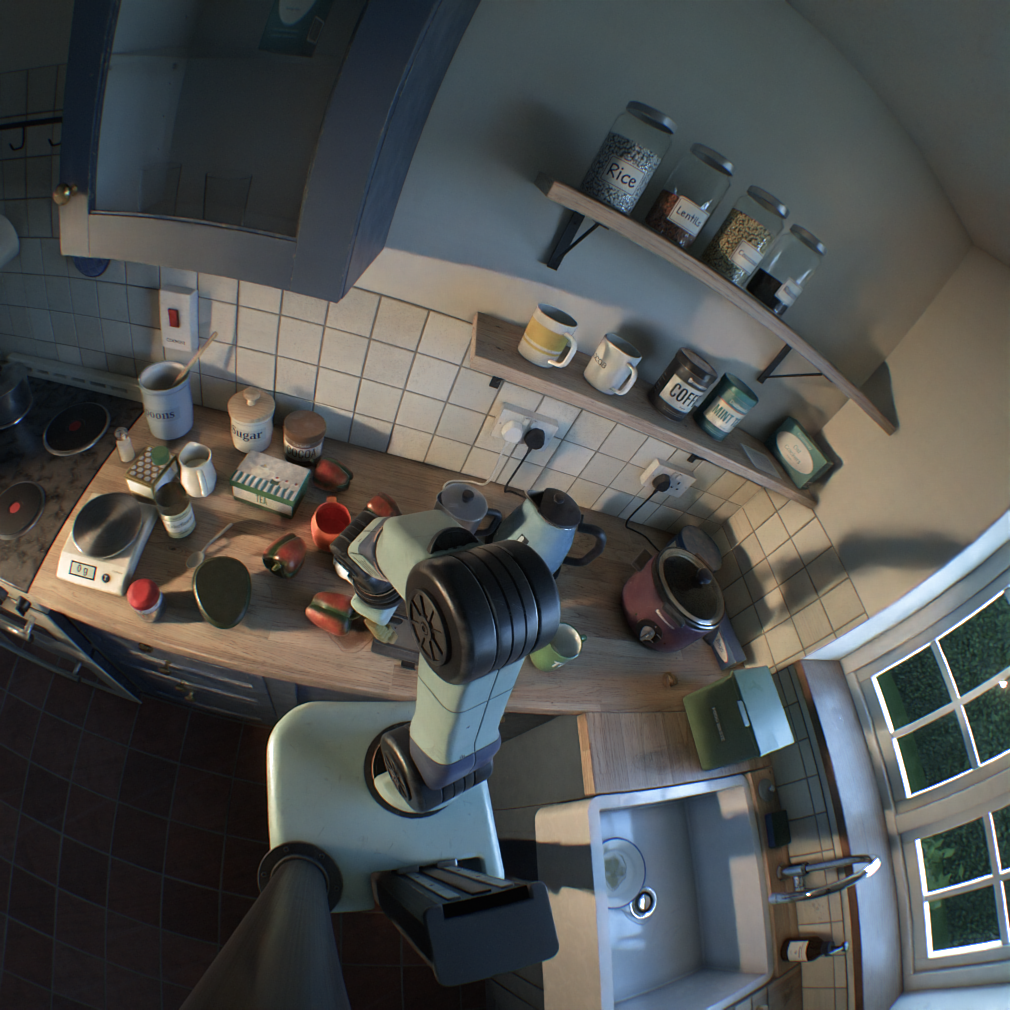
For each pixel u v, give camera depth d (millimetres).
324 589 779
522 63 444
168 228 368
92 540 558
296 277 457
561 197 476
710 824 897
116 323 690
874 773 778
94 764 860
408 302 778
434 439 1049
